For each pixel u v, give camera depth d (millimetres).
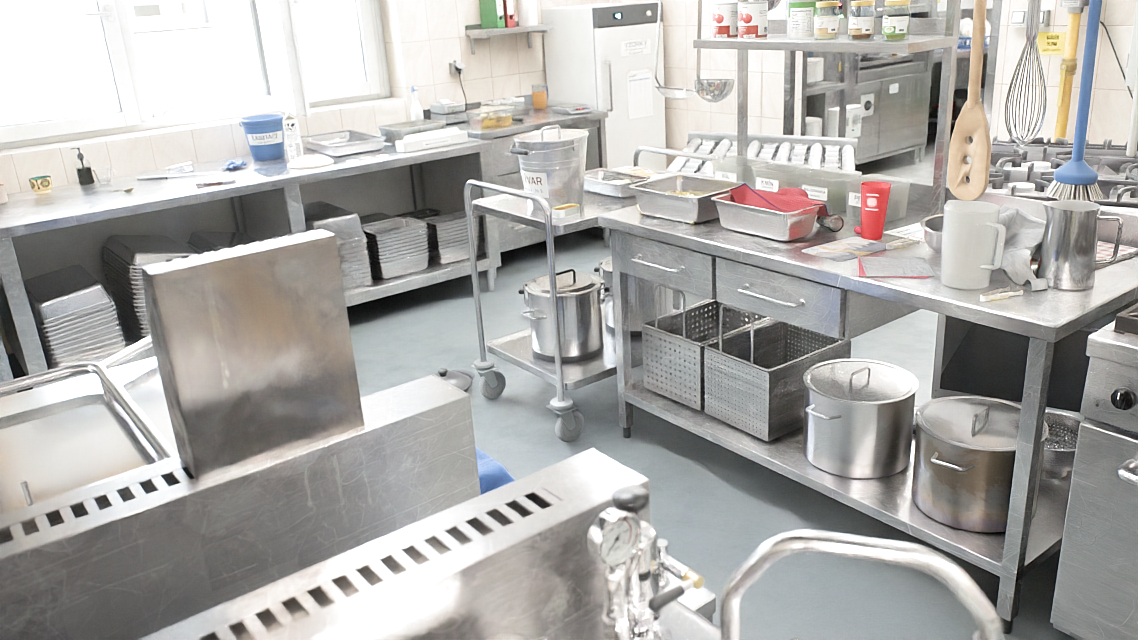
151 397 1691
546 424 3654
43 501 1229
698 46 3232
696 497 3079
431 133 5064
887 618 2455
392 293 4867
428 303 5150
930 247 2516
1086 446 1951
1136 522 1907
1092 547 1998
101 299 4063
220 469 1236
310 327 1266
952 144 2770
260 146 4811
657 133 6123
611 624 1050
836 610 2498
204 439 1213
